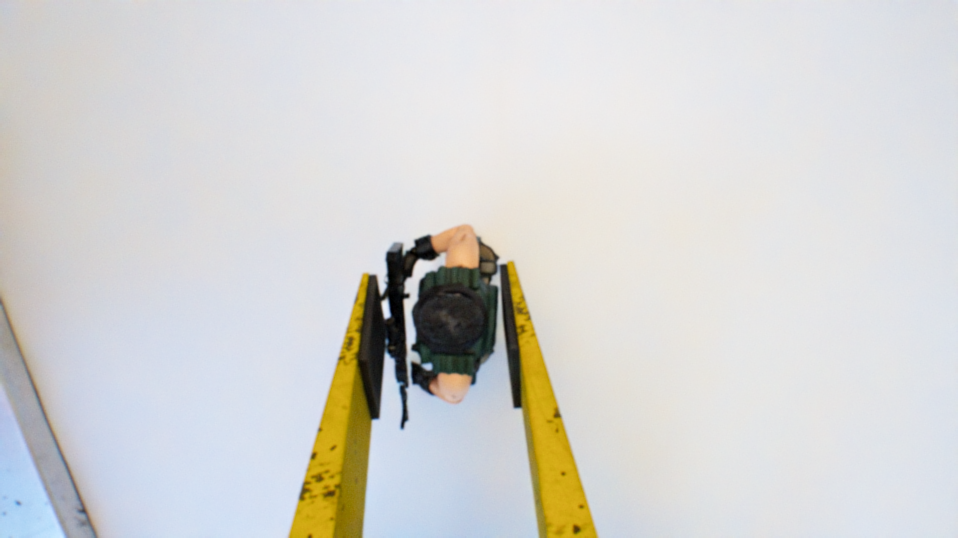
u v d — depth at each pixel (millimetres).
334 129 251
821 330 240
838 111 239
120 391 256
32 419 249
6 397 243
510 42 247
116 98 256
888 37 238
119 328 256
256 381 253
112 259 256
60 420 258
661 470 243
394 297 171
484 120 247
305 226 252
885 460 238
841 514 239
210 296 254
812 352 240
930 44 237
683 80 243
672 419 243
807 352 240
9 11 260
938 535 237
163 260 255
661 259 243
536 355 149
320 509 120
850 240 239
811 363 240
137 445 256
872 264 238
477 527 247
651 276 244
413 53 249
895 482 238
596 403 245
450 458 248
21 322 259
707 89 242
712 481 242
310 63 251
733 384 242
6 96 260
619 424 244
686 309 243
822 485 239
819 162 240
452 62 248
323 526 117
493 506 247
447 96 248
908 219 238
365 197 250
